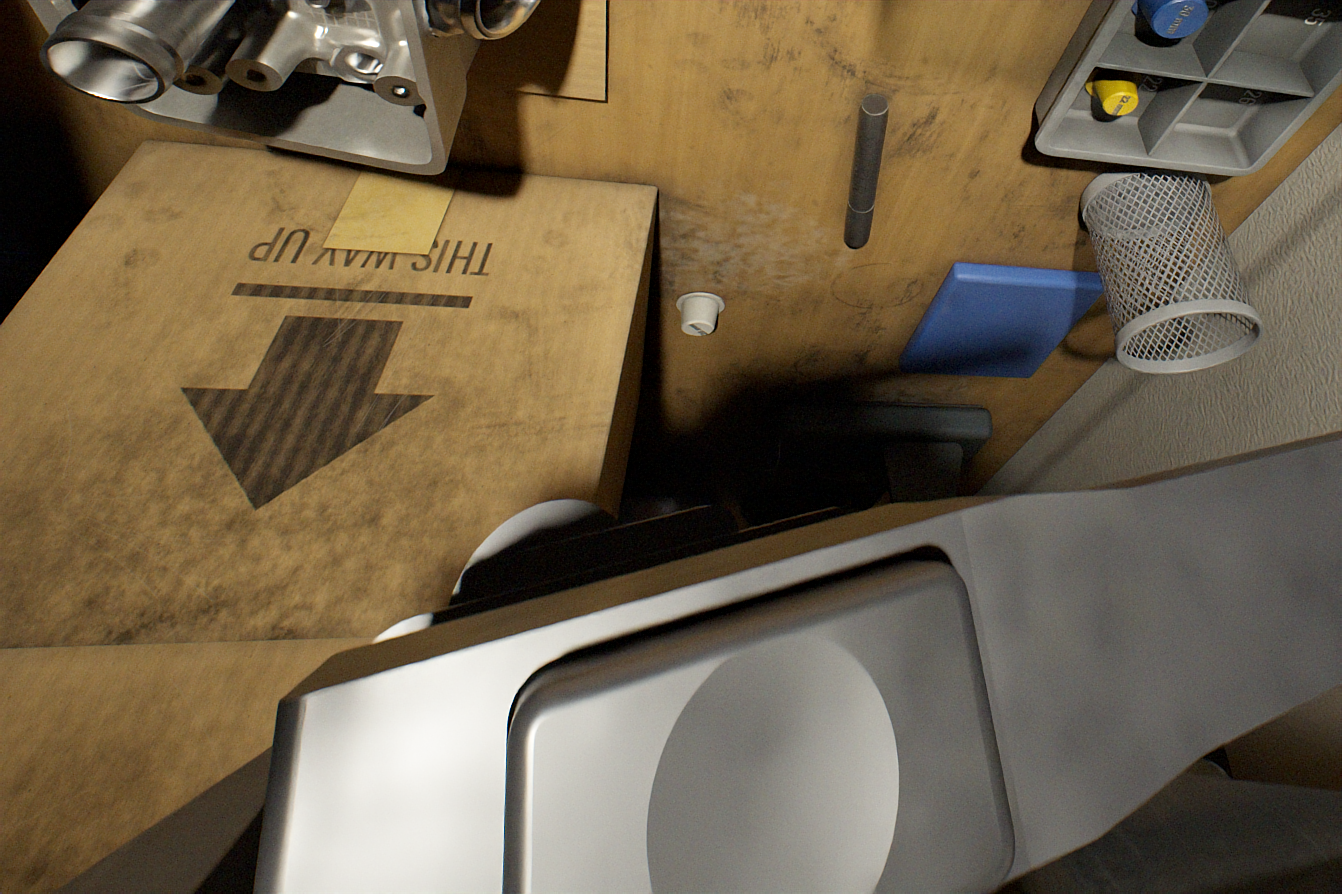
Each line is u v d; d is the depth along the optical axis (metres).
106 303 0.357
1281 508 0.083
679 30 0.389
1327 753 0.441
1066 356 0.688
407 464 0.345
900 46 0.408
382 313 0.385
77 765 0.262
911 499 0.684
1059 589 0.073
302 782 0.052
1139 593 0.075
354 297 0.387
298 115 0.314
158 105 0.301
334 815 0.051
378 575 0.318
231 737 0.276
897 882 0.053
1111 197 0.514
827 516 0.116
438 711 0.055
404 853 0.052
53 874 0.244
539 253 0.426
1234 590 0.077
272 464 0.333
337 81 0.328
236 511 0.319
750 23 0.389
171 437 0.330
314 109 0.317
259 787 0.079
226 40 0.283
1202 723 0.071
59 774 0.259
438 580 0.322
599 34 0.378
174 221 0.389
